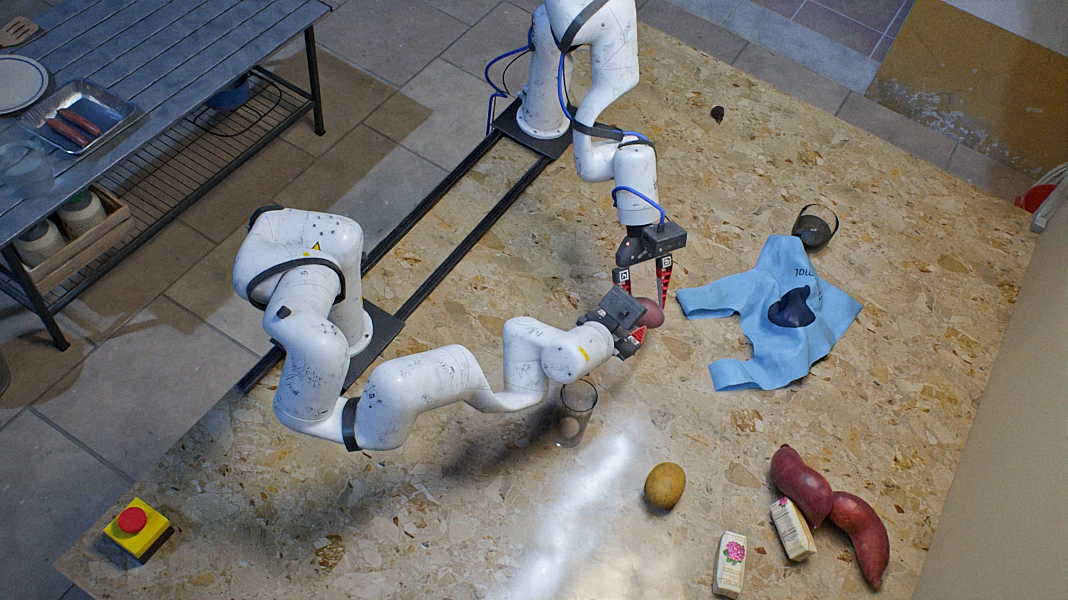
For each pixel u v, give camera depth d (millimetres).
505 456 1595
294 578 1424
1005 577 1223
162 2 2504
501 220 1915
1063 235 1907
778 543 1569
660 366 1751
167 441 2284
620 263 1617
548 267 1858
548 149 2021
